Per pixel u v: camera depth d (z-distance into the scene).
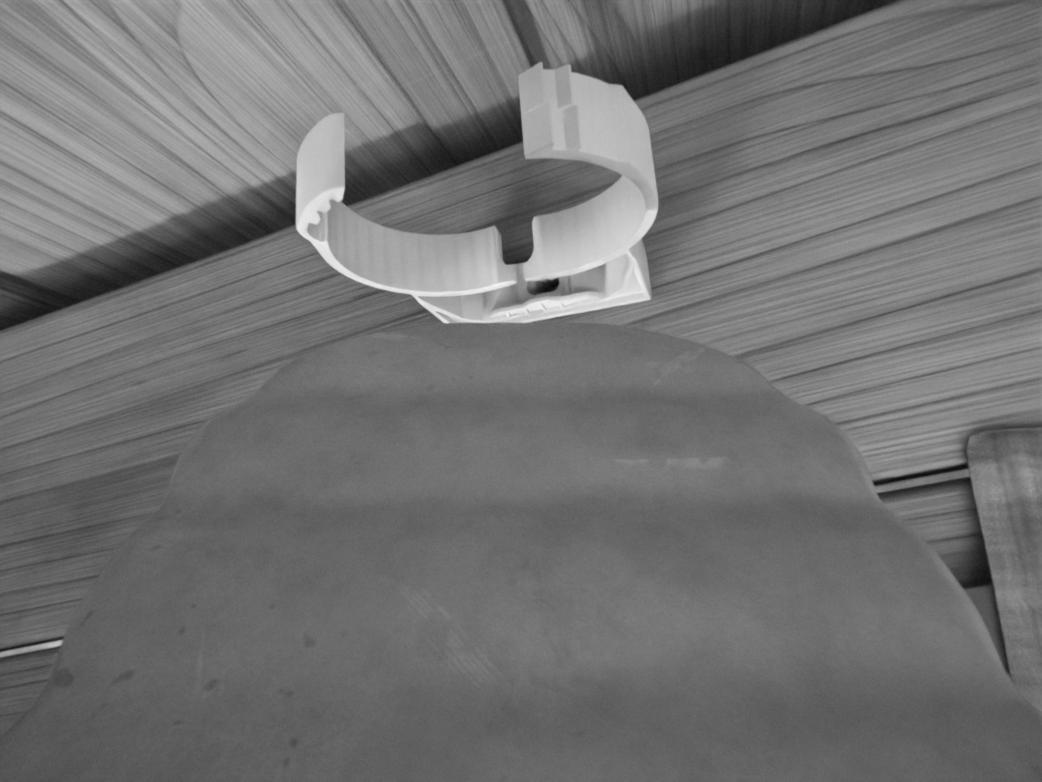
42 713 0.056
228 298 0.244
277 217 0.285
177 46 0.196
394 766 0.051
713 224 0.190
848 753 0.053
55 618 0.237
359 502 0.078
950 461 0.159
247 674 0.059
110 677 0.059
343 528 0.073
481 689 0.058
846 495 0.081
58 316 0.271
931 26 0.182
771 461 0.084
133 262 0.300
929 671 0.060
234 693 0.057
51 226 0.266
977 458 0.156
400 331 0.113
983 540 0.153
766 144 0.190
